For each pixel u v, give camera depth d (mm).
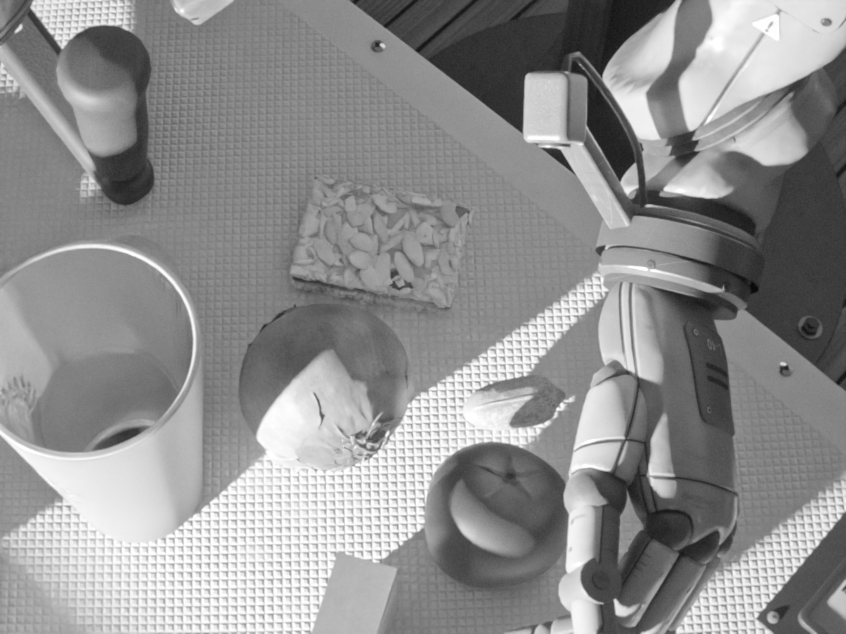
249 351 702
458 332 769
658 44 621
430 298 761
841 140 1812
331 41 840
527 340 768
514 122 1647
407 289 763
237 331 768
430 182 804
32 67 797
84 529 724
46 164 806
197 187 801
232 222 793
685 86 603
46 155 808
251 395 693
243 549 722
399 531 727
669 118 615
